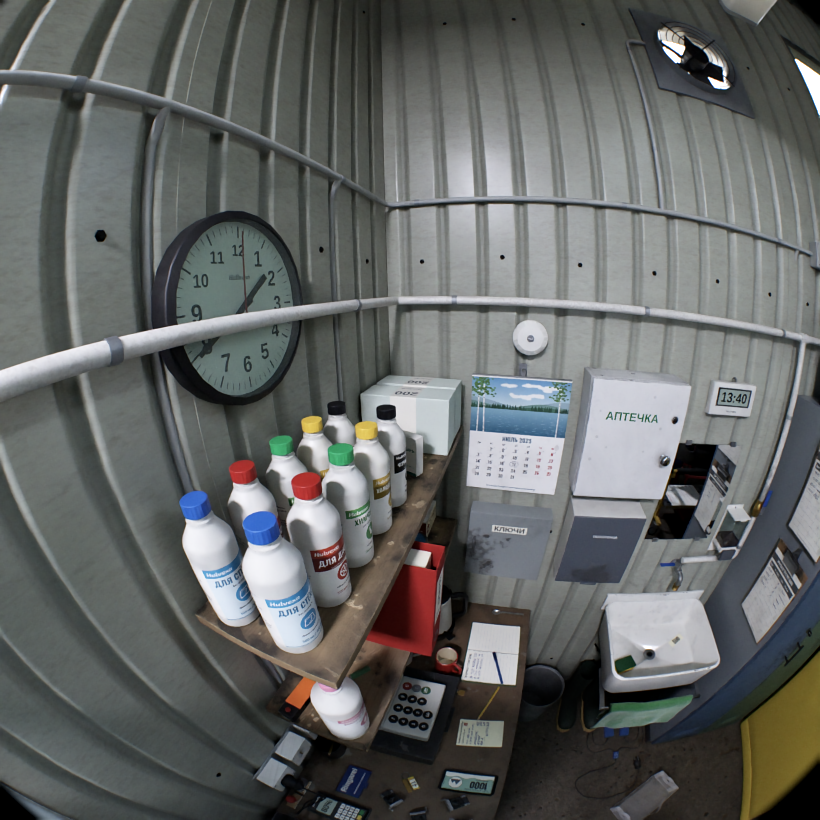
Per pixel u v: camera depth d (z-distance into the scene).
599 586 1.099
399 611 0.611
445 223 0.928
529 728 1.098
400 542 0.552
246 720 0.429
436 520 1.159
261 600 0.299
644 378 0.775
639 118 0.613
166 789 0.182
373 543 0.518
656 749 0.688
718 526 0.851
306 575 0.333
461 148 0.830
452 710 0.761
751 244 0.595
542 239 0.846
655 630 0.971
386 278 1.018
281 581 0.295
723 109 0.463
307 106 0.526
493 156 0.811
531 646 1.291
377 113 0.822
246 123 0.394
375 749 0.654
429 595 0.569
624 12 0.441
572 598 1.145
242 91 0.361
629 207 0.713
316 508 0.380
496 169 0.822
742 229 0.582
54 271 0.206
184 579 0.371
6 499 0.162
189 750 0.274
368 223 0.860
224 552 0.336
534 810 0.601
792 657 0.343
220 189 0.392
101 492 0.277
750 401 0.702
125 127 0.219
